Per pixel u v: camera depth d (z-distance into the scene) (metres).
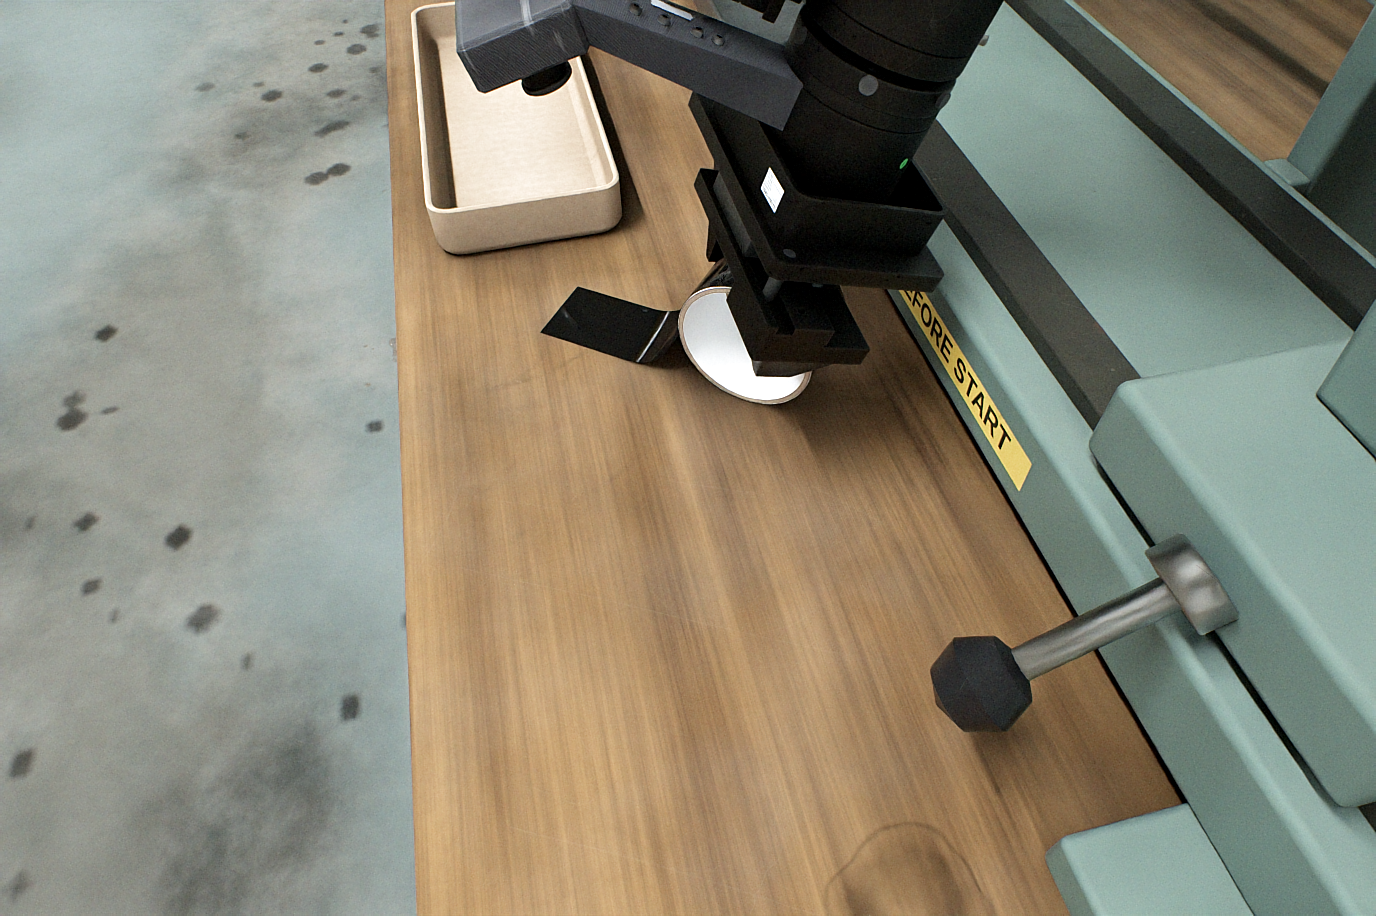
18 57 2.397
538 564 0.338
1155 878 0.246
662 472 0.366
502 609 0.326
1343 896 0.207
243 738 1.169
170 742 1.167
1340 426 0.246
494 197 0.486
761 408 0.388
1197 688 0.242
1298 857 0.217
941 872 0.266
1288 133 0.521
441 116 0.541
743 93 0.279
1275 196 0.368
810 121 0.284
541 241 0.463
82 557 1.356
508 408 0.390
